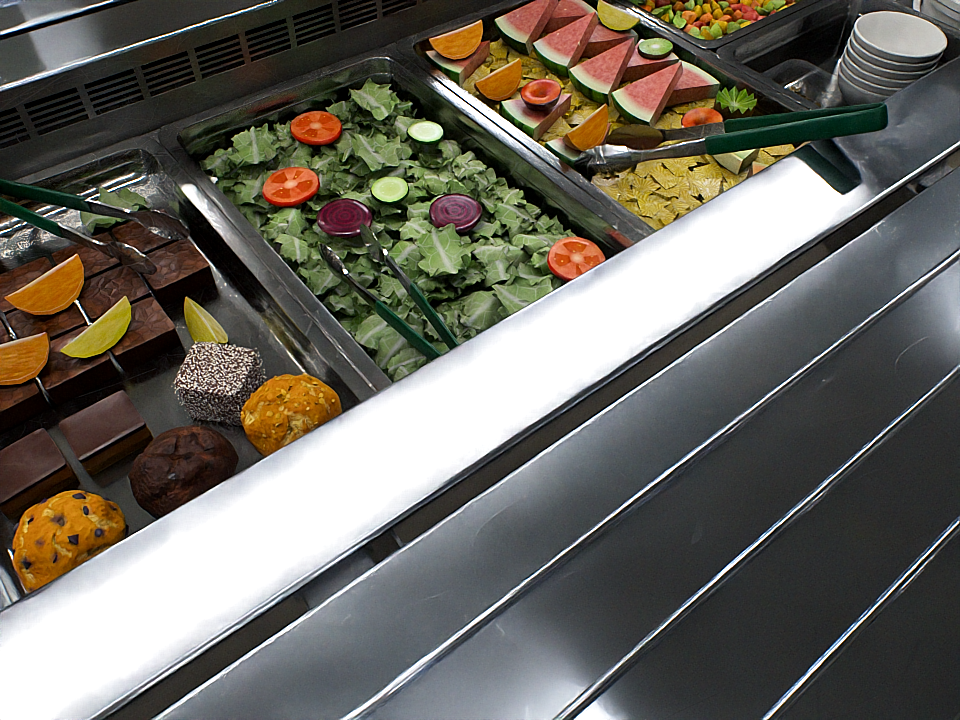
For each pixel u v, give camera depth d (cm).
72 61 80.5
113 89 84.5
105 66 82.4
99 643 43.2
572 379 55.7
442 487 50.0
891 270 63.5
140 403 69.9
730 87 100.8
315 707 41.4
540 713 41.5
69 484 64.6
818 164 72.3
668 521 48.8
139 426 65.4
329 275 80.6
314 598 47.8
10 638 43.3
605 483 50.4
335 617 44.5
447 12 106.3
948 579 46.8
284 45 94.0
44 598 44.8
